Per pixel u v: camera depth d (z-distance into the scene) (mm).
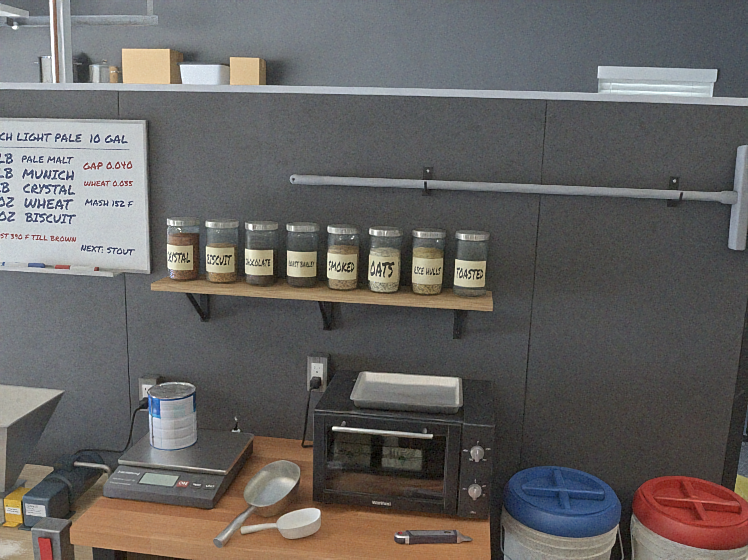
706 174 1861
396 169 1973
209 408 2194
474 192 1955
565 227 1939
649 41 4531
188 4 4897
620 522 2079
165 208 2089
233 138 2020
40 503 1919
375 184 1952
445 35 4701
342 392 1846
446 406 1702
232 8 4860
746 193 1788
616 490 2062
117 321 2181
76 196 2108
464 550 1601
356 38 4784
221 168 2042
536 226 1949
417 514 1752
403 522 1713
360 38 4781
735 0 4411
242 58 4633
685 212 1887
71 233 2133
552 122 1891
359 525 1694
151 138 2054
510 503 1830
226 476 1822
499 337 2023
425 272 1884
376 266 1894
